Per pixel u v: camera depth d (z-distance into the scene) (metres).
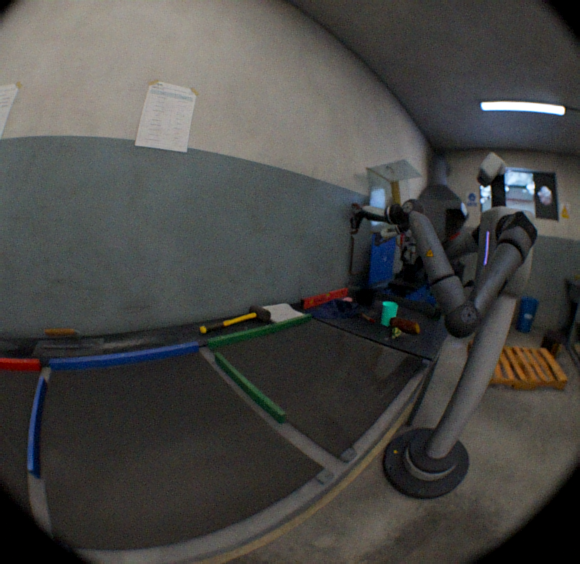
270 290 1.159
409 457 0.702
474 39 0.754
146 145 0.689
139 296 0.744
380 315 1.095
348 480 0.595
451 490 0.430
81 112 0.493
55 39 0.269
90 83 0.477
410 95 1.961
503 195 0.560
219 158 0.896
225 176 0.927
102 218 0.628
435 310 0.982
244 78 0.900
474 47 0.841
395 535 0.296
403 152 2.217
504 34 0.483
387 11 0.878
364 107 1.609
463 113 1.913
